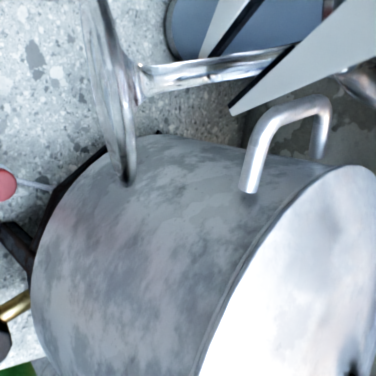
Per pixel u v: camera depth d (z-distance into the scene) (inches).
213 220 6.87
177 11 15.20
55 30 12.95
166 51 16.56
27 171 13.31
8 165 12.81
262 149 6.46
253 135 6.49
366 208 8.12
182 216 7.34
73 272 8.57
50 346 9.52
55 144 13.82
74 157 14.48
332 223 6.97
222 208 7.02
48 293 9.30
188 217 7.24
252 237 6.18
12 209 13.23
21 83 12.53
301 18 11.11
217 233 6.60
